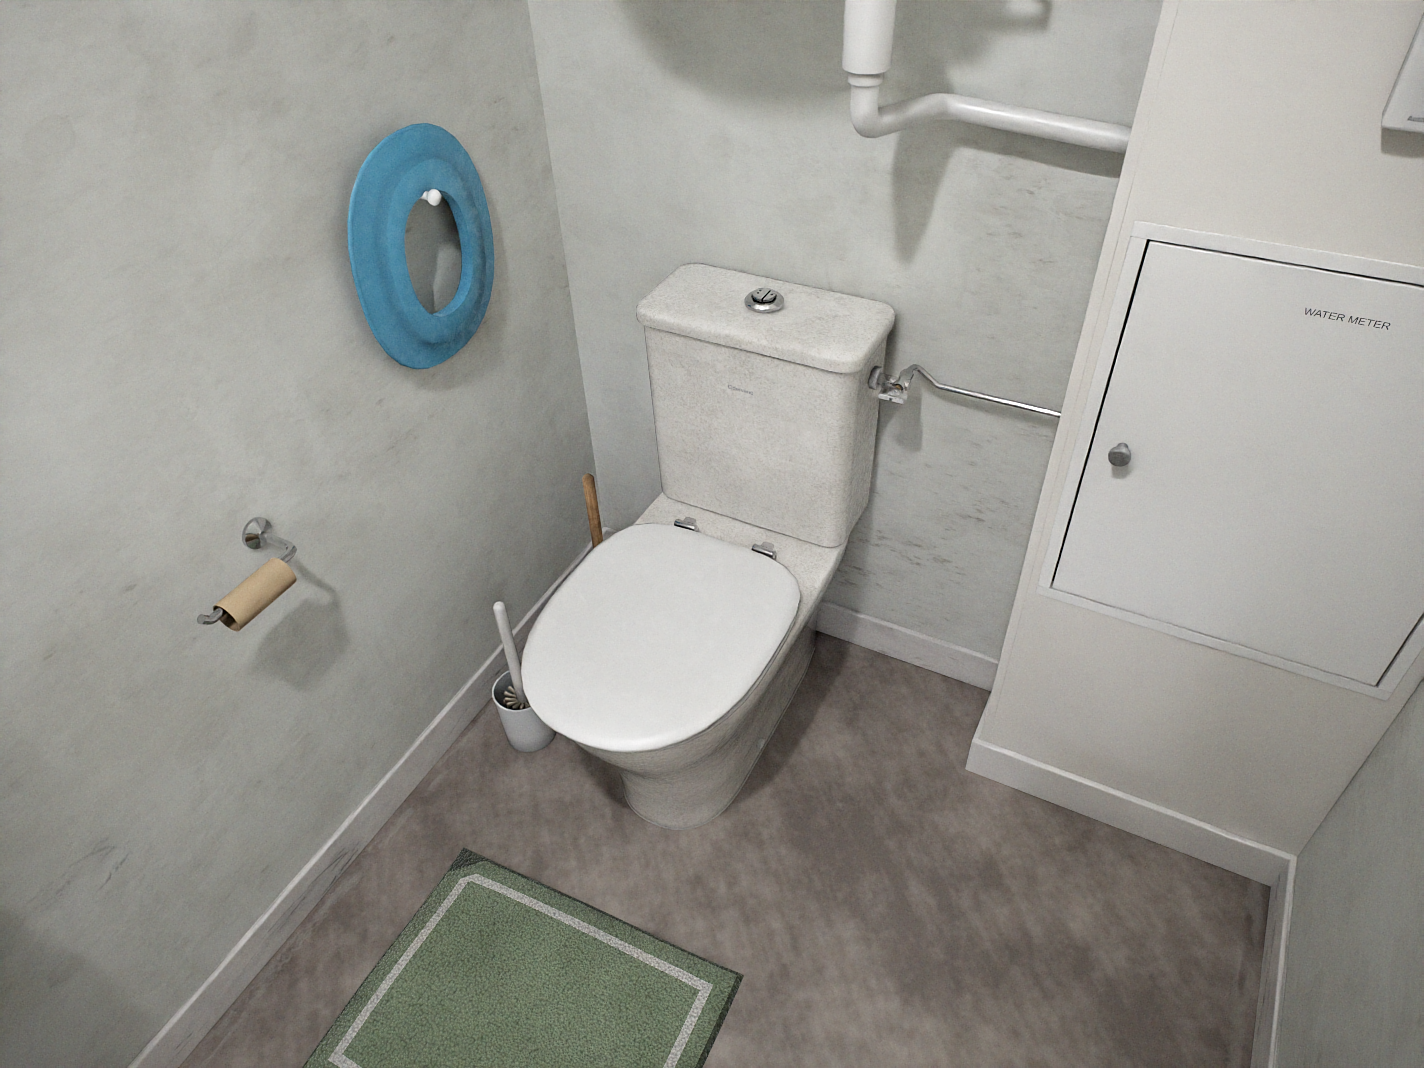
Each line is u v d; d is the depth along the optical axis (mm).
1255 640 1362
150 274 1098
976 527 1736
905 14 1270
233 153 1146
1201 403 1190
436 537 1702
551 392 1891
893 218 1451
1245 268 1073
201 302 1165
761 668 1452
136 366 1115
